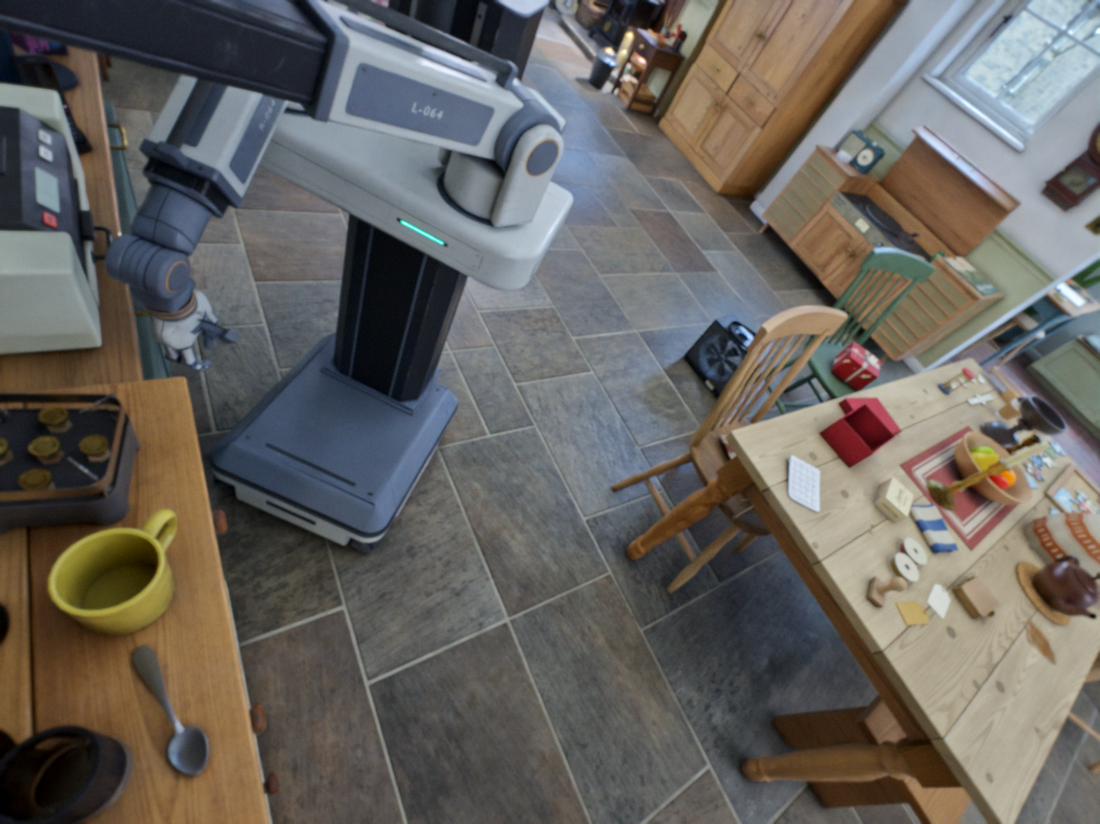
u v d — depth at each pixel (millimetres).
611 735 1480
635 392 2392
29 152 714
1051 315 3677
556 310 2517
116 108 2129
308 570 1416
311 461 1329
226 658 527
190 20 415
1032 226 3122
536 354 2275
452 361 2059
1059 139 2969
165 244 637
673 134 4497
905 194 3580
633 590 1783
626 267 3004
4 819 346
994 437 1825
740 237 3916
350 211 810
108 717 469
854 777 1250
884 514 1346
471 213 797
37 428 530
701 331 2926
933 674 1089
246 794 475
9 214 642
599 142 3896
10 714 446
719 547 1661
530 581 1653
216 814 460
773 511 1327
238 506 1439
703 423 1602
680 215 3717
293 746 1191
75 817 391
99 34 388
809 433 1425
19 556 508
